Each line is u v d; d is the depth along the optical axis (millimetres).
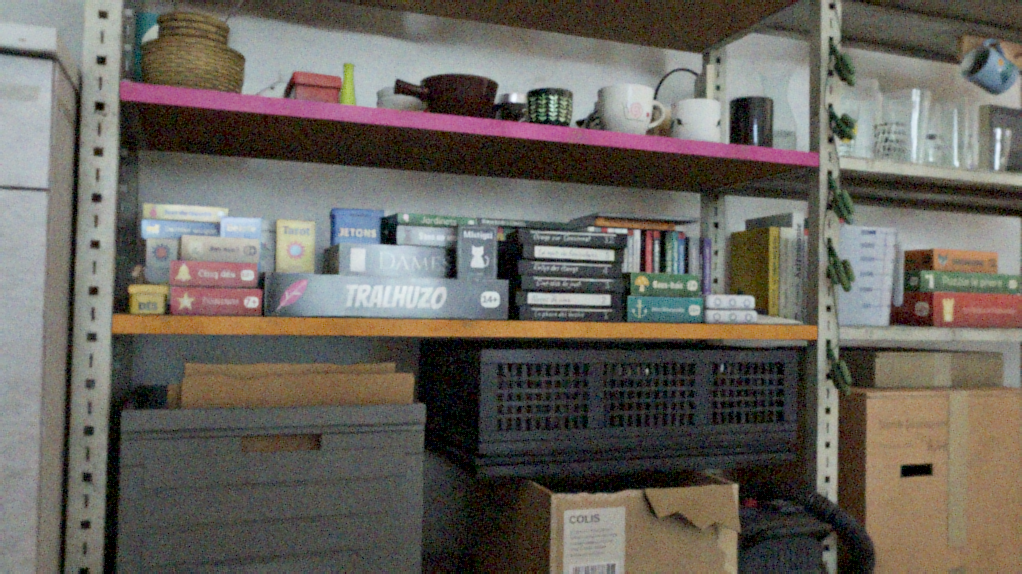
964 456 1644
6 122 958
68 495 1120
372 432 1254
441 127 1310
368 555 1245
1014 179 1726
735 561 1344
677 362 1435
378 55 1873
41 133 969
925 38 2065
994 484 1671
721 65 1920
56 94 993
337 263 1366
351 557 1236
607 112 1458
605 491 1456
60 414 1090
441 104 1380
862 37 2067
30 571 956
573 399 1371
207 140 1426
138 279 1245
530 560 1321
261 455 1193
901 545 1590
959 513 1637
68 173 1096
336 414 1229
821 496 1509
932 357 1740
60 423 1093
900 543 1589
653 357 1419
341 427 1236
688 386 1449
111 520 1469
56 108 996
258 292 1223
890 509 1583
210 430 1171
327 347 1821
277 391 1221
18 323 957
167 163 1719
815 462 1544
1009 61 1918
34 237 965
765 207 2219
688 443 1439
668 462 1426
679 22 1730
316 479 1220
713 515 1304
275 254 1465
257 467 1191
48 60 974
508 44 1980
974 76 1914
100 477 1134
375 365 1284
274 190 1790
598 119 1579
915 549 1601
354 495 1239
